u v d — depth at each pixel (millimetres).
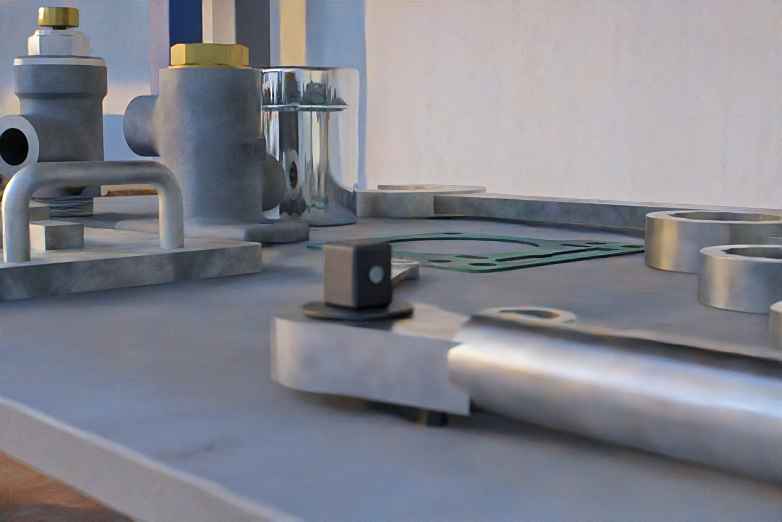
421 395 250
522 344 233
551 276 503
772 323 321
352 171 751
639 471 222
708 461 204
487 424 256
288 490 210
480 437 246
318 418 261
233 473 220
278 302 429
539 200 743
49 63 790
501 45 922
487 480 216
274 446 239
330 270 278
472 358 240
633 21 826
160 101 635
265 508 203
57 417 263
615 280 491
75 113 801
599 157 858
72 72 794
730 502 204
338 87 733
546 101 891
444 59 970
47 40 800
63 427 258
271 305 422
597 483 214
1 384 294
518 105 913
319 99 727
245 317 396
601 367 217
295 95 725
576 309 414
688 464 226
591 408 218
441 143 980
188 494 219
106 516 807
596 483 214
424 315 276
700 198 796
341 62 1070
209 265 496
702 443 202
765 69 753
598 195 861
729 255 416
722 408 198
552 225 753
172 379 301
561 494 208
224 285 474
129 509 237
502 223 767
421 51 990
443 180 982
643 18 820
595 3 850
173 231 496
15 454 277
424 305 291
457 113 964
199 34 1176
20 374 306
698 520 195
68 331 369
